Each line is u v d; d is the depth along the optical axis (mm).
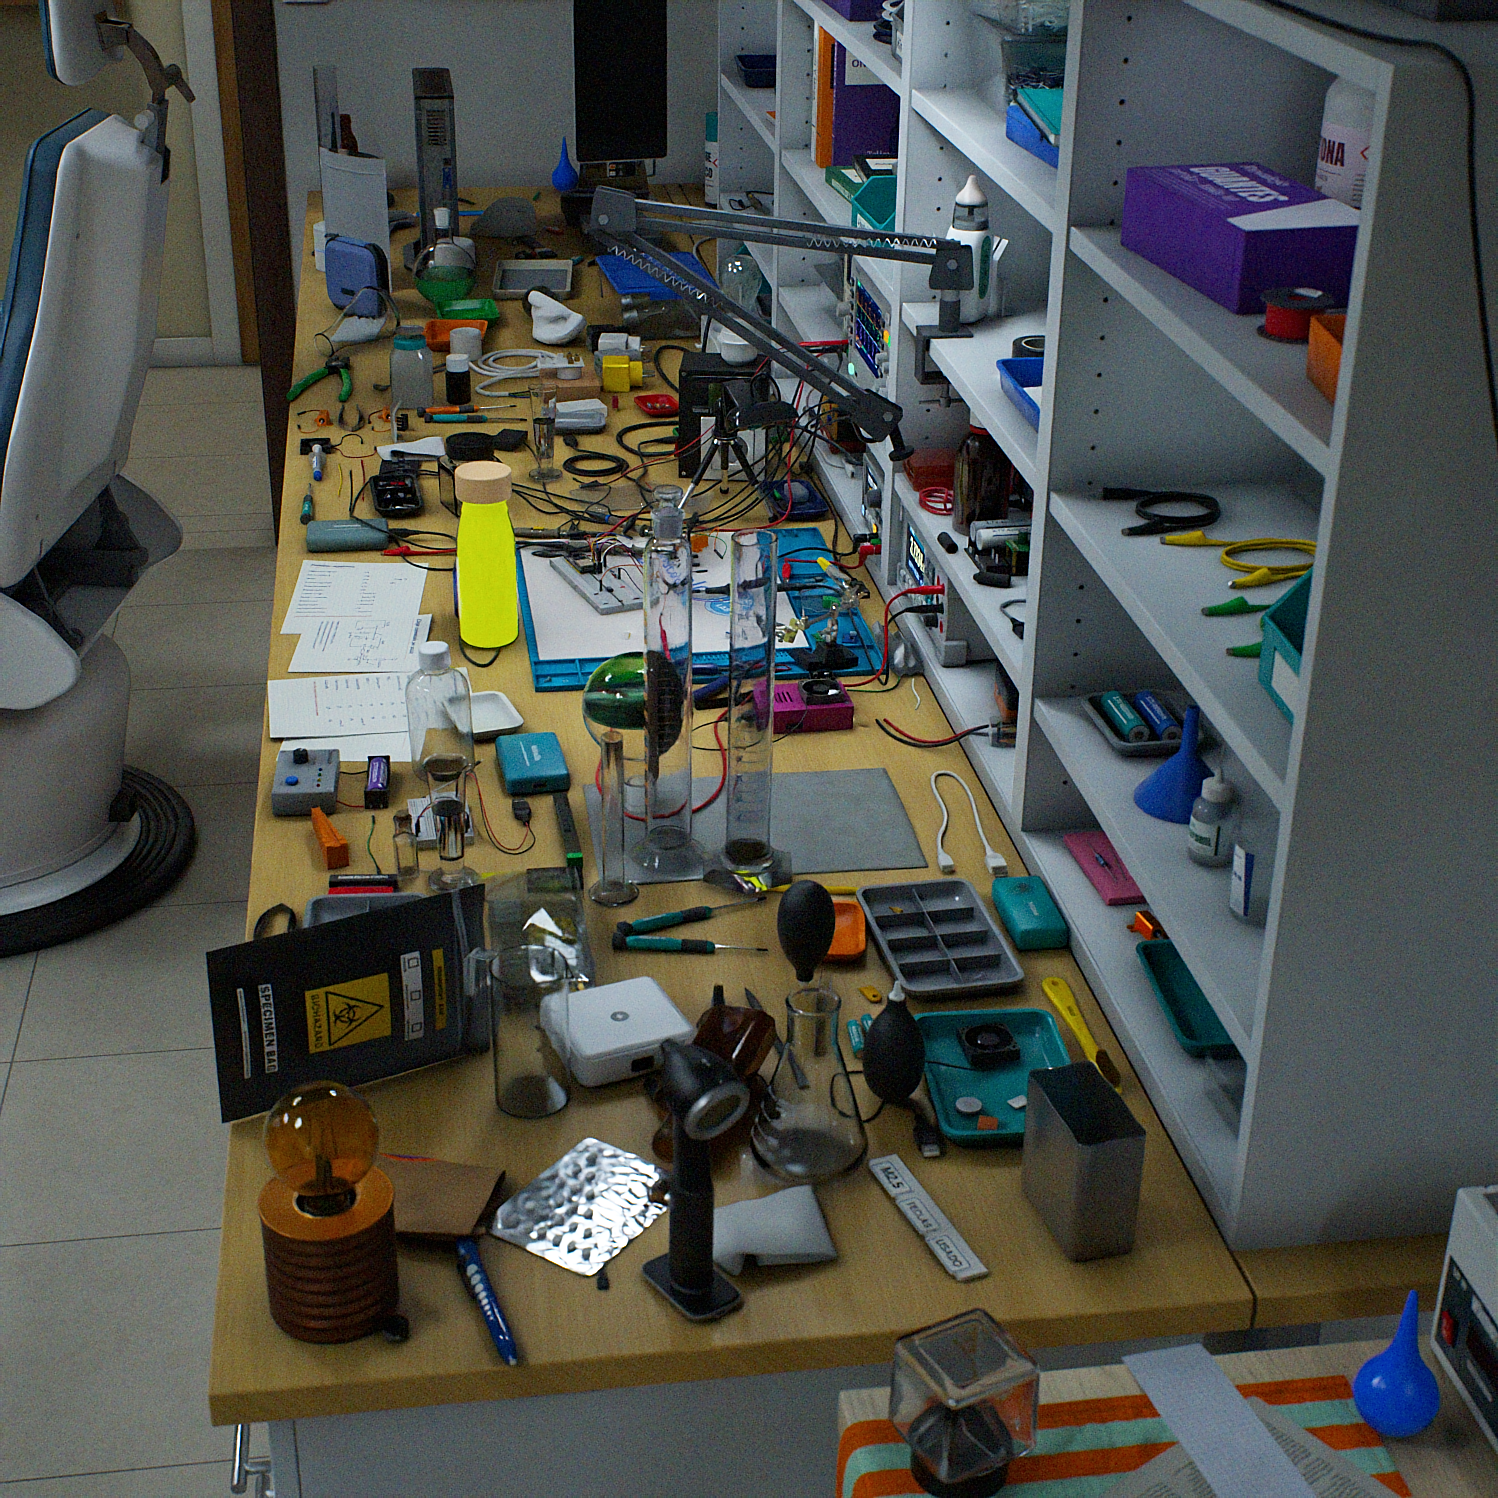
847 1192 1657
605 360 3350
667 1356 1503
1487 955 1523
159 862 3555
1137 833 1820
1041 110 2079
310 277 3903
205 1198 2846
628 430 3188
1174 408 1946
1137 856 1787
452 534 2826
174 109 5684
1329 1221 1604
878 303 2683
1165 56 1812
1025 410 2116
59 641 3149
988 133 2191
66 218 3008
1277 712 1568
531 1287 1558
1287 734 1538
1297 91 1841
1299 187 1726
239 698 4151
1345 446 1342
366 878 2032
